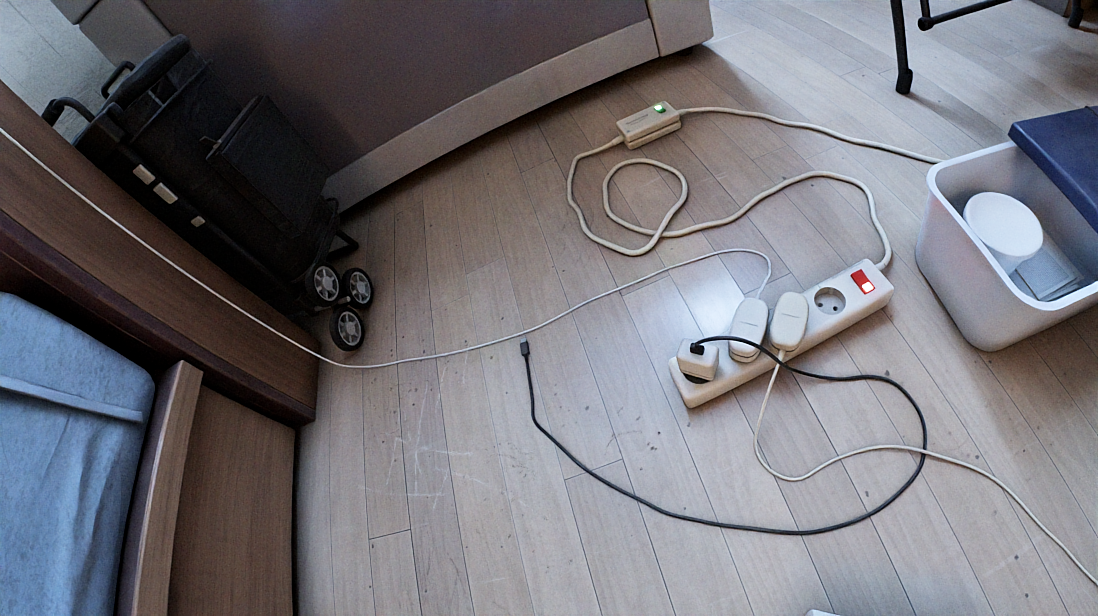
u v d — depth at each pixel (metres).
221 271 0.611
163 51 0.449
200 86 0.516
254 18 0.610
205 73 0.528
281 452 0.625
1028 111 0.486
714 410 0.478
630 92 0.885
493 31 0.754
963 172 0.379
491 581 0.457
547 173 0.825
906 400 0.390
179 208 0.557
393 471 0.588
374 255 0.892
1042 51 0.529
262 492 0.551
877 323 0.448
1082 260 0.343
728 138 0.705
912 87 0.612
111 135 0.409
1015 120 0.490
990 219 0.352
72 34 0.600
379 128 0.850
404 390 0.662
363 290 0.787
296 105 0.759
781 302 0.442
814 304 0.457
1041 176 0.373
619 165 0.753
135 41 0.547
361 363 0.731
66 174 0.373
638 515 0.445
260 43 0.646
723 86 0.791
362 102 0.797
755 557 0.375
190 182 0.525
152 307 0.461
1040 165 0.316
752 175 0.642
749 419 0.456
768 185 0.620
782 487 0.402
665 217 0.639
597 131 0.845
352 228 0.992
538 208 0.778
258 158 0.579
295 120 0.781
